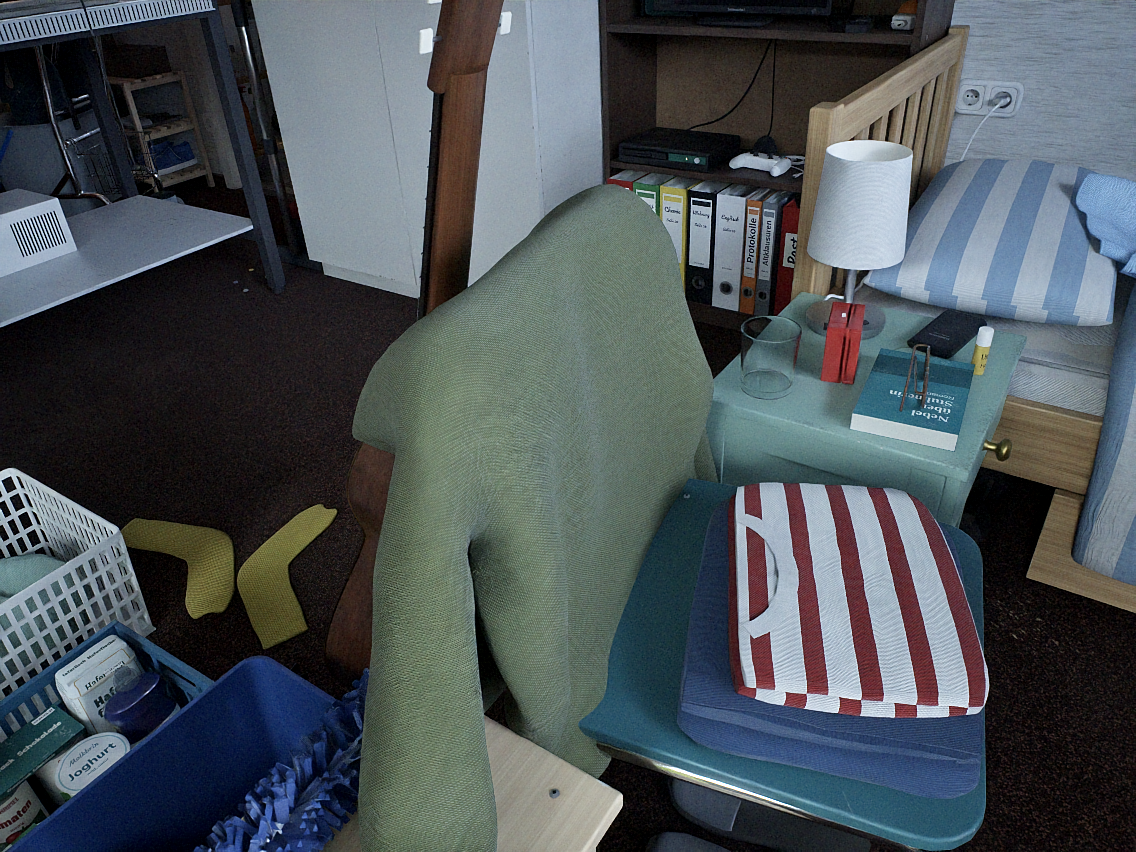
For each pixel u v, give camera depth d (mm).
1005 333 1246
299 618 1471
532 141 2050
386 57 2187
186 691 1206
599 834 600
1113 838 1066
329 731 993
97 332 2569
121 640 1195
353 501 915
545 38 1968
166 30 3585
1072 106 1871
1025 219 1425
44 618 1283
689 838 1071
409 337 589
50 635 1342
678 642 807
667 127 2447
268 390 2197
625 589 858
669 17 2173
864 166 1112
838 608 750
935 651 699
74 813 862
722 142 2201
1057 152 1931
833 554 807
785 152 2282
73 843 869
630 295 800
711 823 1098
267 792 571
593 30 2120
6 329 2627
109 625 1242
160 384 2258
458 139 747
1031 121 1932
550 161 2118
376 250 2582
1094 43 1793
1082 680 1279
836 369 1137
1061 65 1846
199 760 985
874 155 1208
